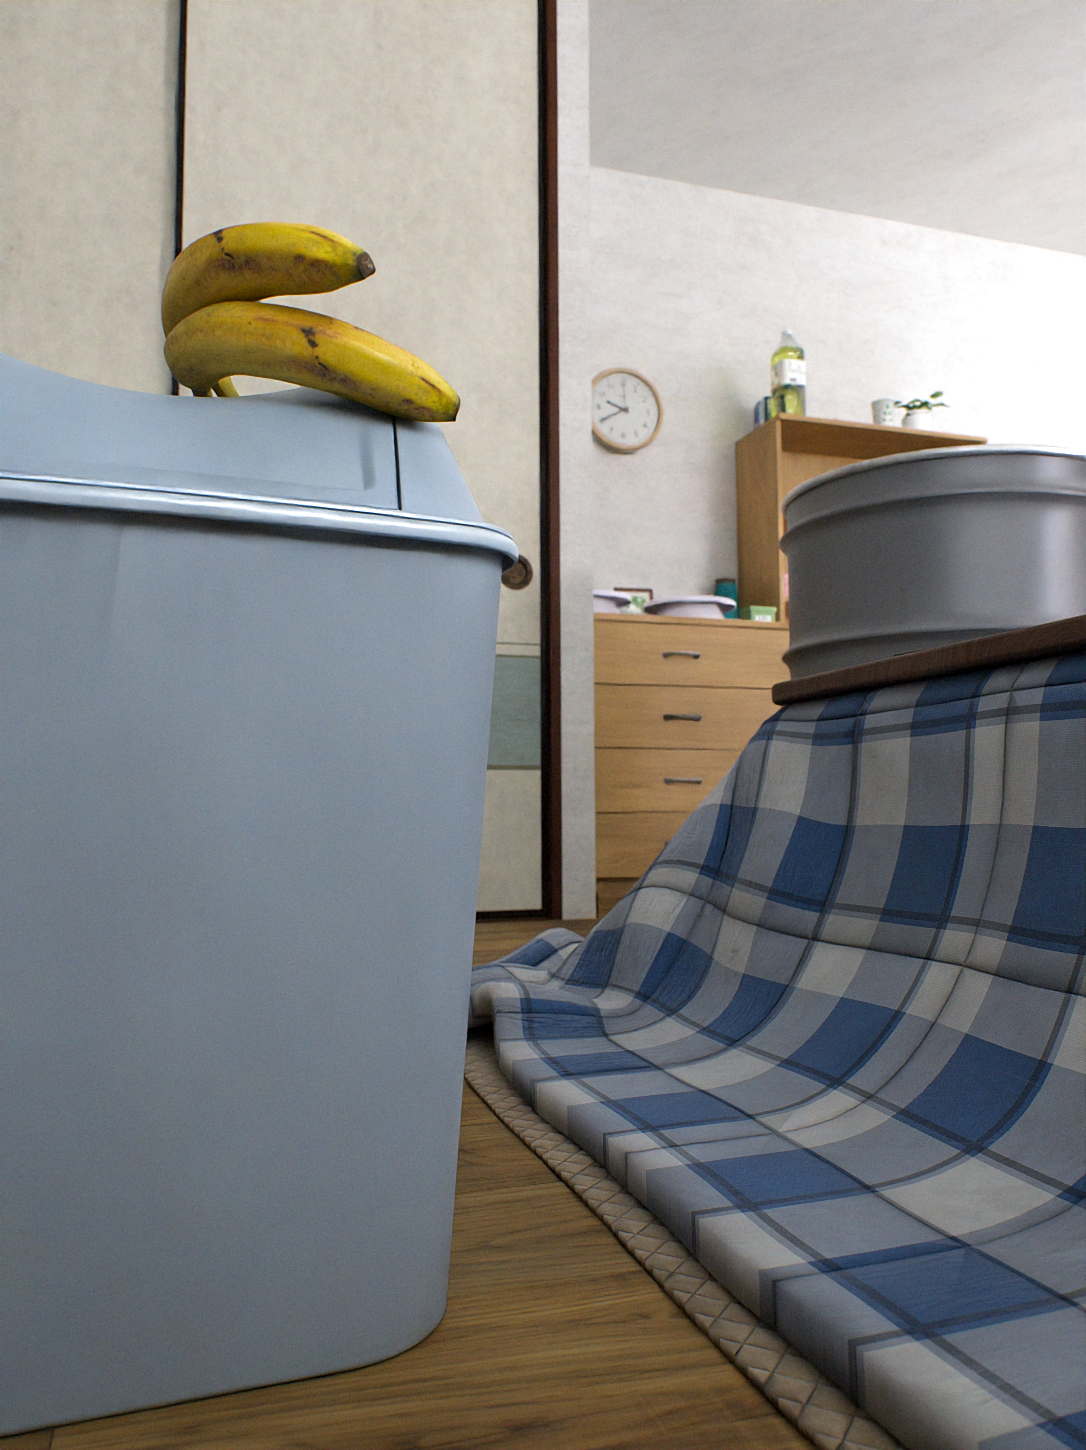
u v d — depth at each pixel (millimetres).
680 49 3157
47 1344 455
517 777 2543
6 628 458
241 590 493
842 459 3922
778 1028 952
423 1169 523
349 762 510
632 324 3731
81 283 2357
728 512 3790
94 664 469
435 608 532
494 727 2535
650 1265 603
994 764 845
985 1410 408
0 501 459
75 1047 462
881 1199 625
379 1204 509
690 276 3813
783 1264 539
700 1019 1058
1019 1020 724
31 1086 456
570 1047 1022
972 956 801
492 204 2631
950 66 3236
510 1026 1076
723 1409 468
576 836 2555
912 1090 758
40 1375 454
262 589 496
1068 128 3536
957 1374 433
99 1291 463
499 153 2646
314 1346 494
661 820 3132
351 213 2523
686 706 3182
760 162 3713
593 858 2564
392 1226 512
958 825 875
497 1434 450
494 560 556
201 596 486
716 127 3520
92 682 469
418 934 522
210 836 484
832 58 3199
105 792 469
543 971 1302
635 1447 441
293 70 2507
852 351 3994
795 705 1175
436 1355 516
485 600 550
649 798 3126
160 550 480
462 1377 496
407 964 519
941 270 4143
